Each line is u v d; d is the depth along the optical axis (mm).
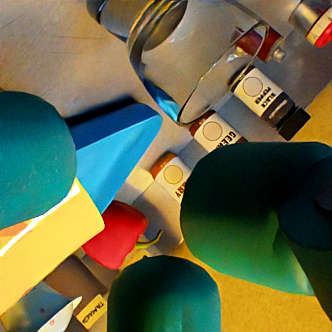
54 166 64
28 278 158
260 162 58
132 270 77
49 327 413
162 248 695
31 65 214
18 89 220
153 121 388
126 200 654
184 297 72
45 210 68
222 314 688
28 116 63
